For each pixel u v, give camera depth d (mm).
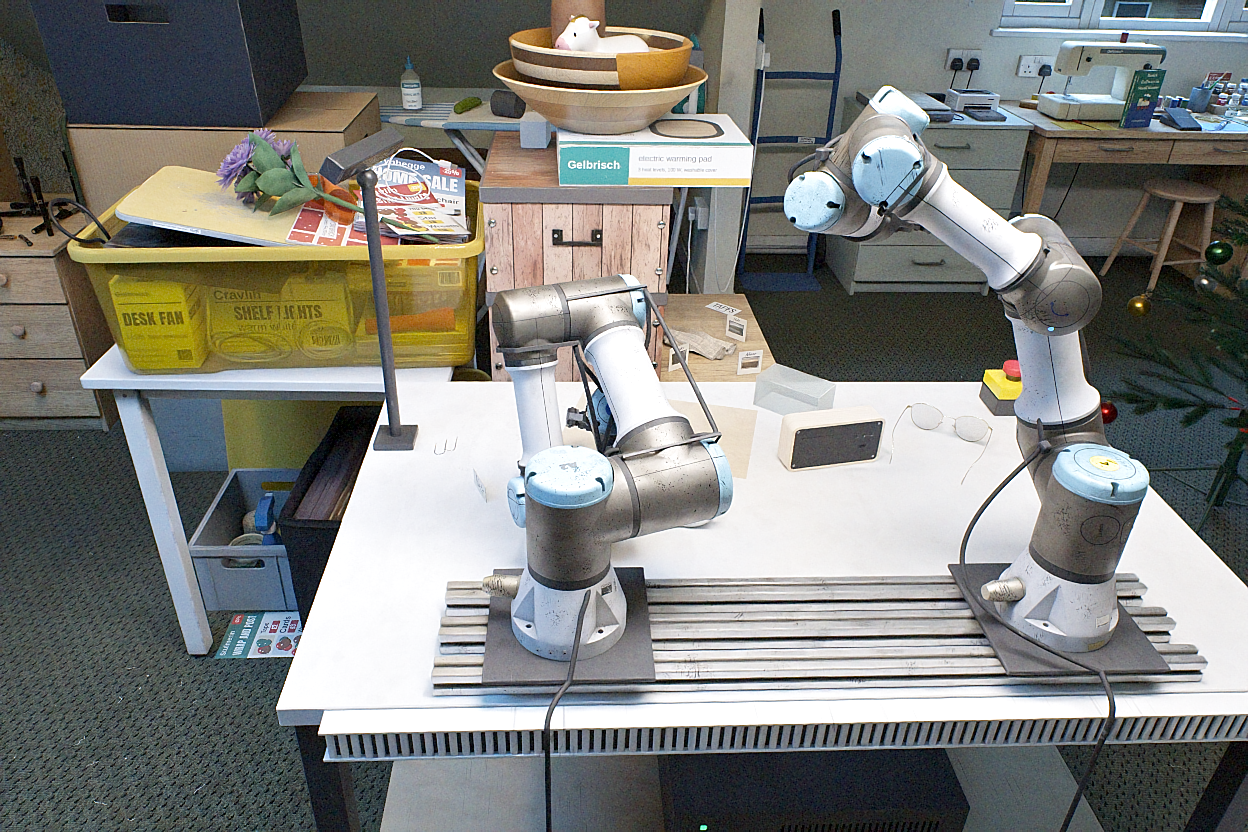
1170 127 3664
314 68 4208
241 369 1695
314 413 2378
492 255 1607
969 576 1111
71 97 2145
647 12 3701
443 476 1329
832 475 1361
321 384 1665
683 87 1511
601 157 1541
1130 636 1028
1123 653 1005
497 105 2949
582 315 1051
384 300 1287
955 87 4074
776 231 4362
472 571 1149
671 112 3158
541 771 1529
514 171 1631
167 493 1831
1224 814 1142
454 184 1857
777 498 1305
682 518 962
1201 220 4204
